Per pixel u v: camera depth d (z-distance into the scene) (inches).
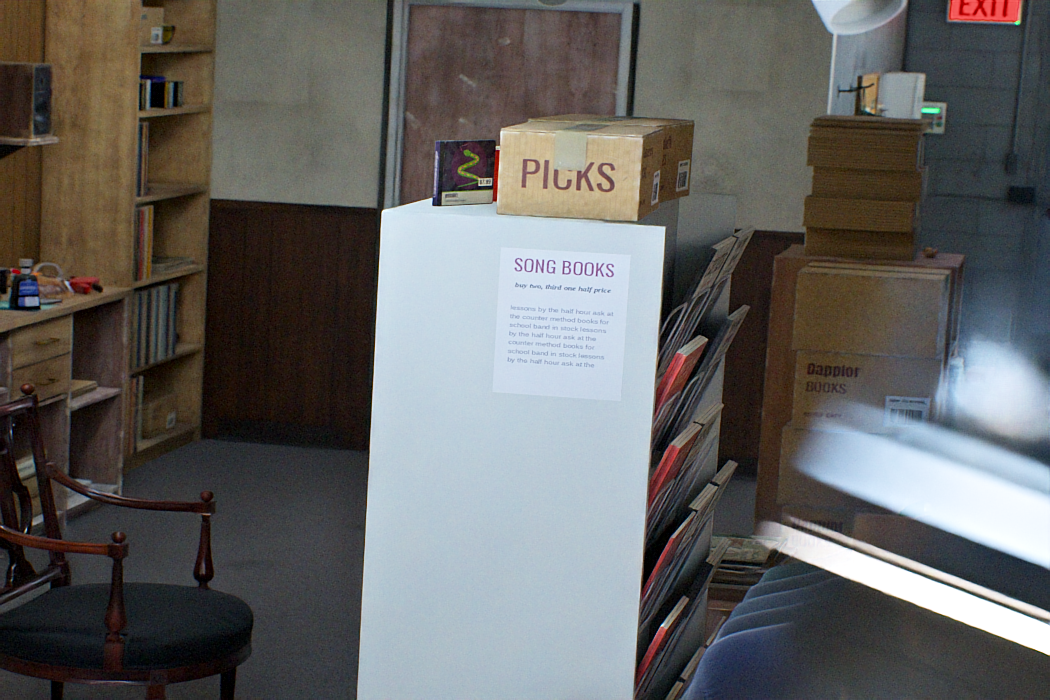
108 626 221.39
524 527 166.00
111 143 362.42
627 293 162.21
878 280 311.25
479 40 385.96
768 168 378.30
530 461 165.23
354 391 396.28
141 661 221.90
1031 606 3.95
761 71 376.28
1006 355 4.12
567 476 164.90
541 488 165.37
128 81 360.49
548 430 164.67
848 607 4.30
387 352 165.96
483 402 165.22
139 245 368.14
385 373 166.21
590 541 165.28
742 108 377.67
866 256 327.58
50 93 341.53
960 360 10.11
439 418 165.97
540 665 167.26
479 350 164.73
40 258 367.22
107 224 364.43
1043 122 496.36
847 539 5.10
